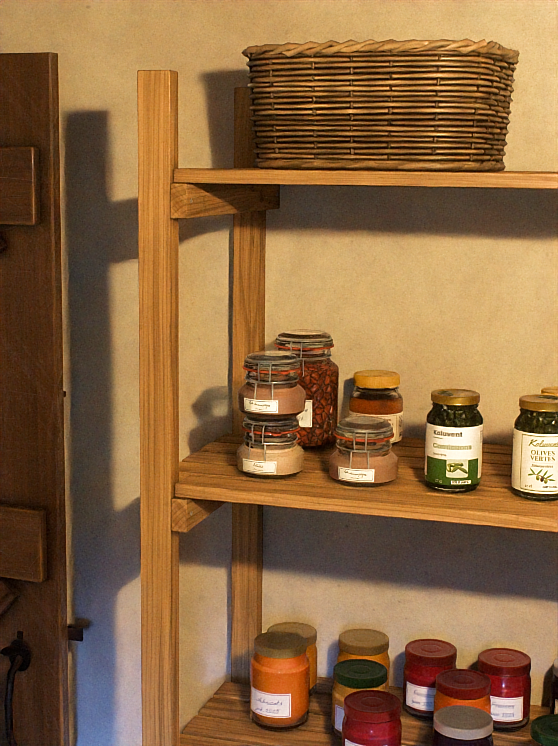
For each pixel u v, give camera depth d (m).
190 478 1.679
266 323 2.000
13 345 2.004
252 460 1.675
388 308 1.938
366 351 1.959
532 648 1.952
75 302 2.093
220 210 1.700
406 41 1.538
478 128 1.565
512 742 1.822
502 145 1.686
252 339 1.973
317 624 2.052
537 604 1.939
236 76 1.954
